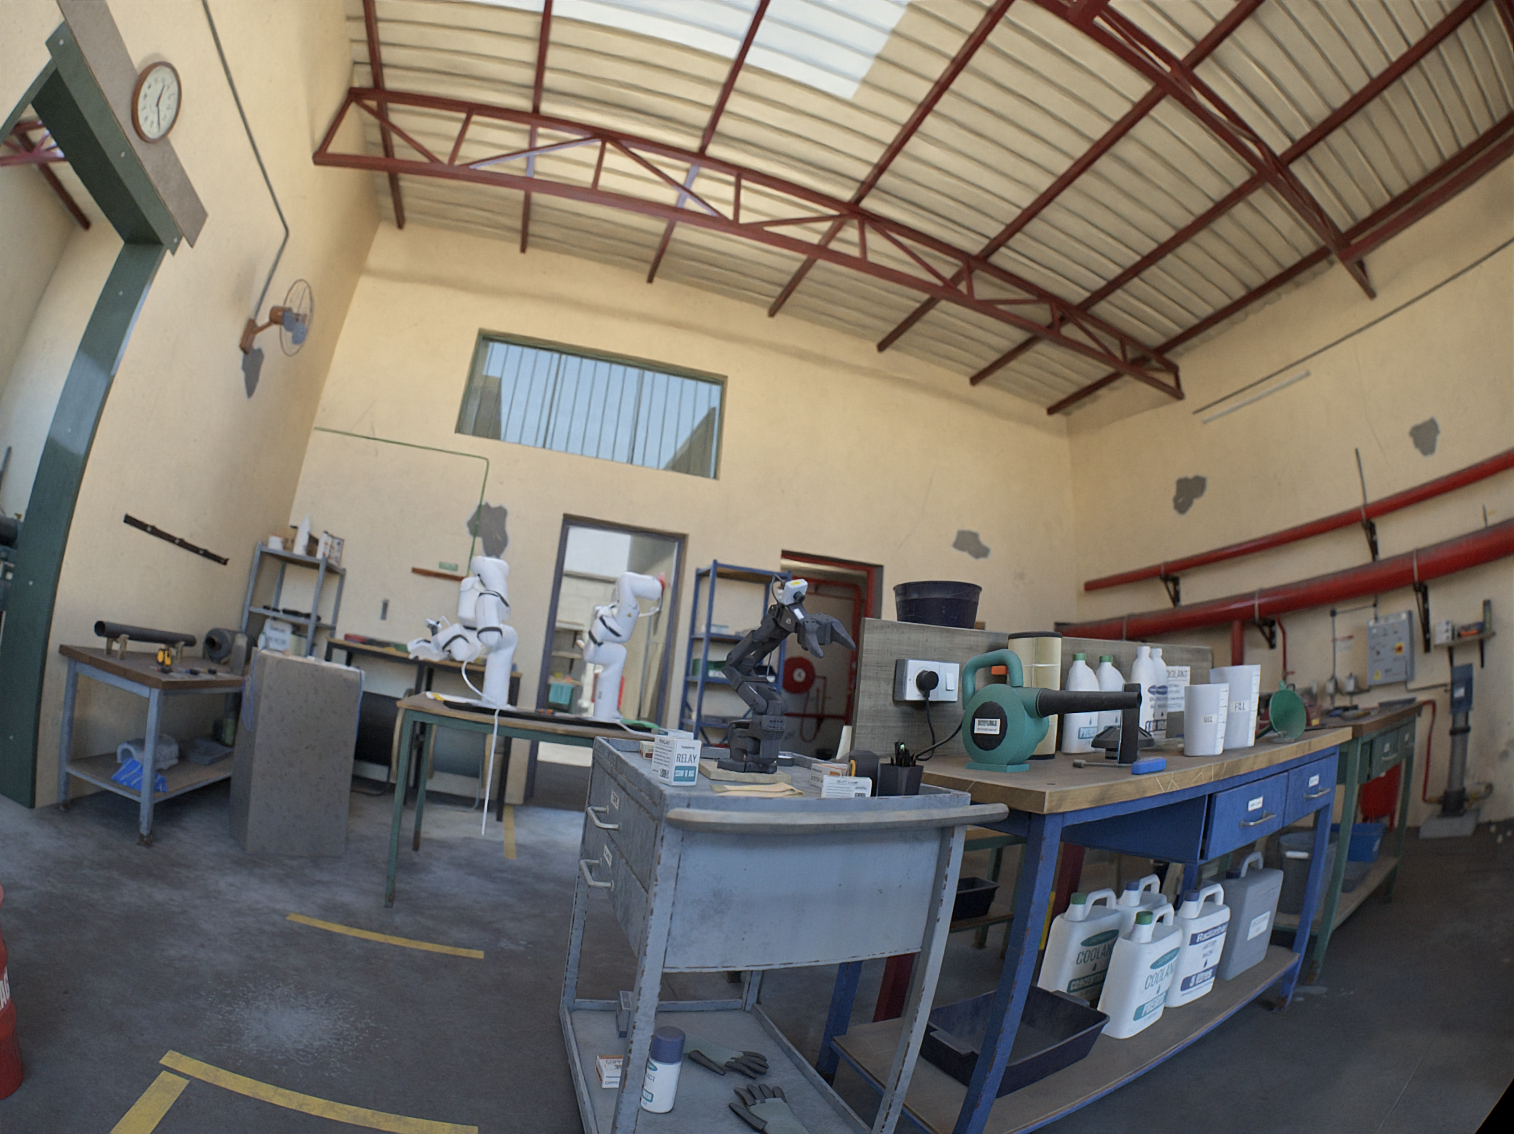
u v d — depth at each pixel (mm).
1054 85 2702
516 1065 1099
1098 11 1691
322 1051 958
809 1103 801
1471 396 1521
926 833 795
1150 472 4773
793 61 3107
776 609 1080
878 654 1340
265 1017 1011
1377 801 1692
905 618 1579
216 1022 911
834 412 5449
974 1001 1001
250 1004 1041
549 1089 1017
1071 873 1453
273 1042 925
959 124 3227
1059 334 4152
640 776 876
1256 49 1770
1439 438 1816
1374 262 2294
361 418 4682
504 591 2480
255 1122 642
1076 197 3389
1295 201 2101
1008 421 5853
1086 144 2964
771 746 1044
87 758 1860
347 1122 741
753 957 711
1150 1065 647
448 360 4927
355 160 3421
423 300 5017
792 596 1031
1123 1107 680
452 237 5213
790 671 9159
